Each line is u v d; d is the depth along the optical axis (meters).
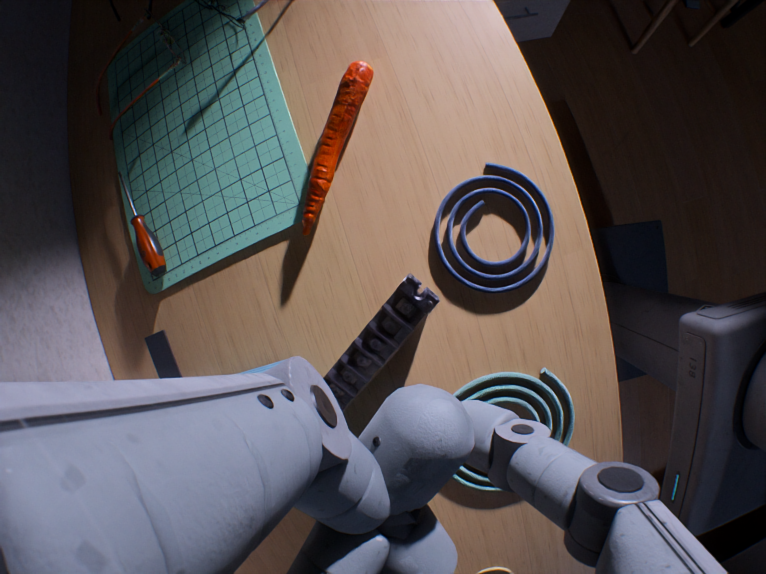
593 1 0.977
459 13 0.268
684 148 1.003
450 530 0.326
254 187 0.309
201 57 0.302
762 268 0.988
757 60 0.864
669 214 1.047
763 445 0.223
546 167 0.276
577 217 0.277
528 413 0.301
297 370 0.058
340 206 0.304
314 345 0.320
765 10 0.803
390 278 0.305
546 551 0.315
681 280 1.065
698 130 0.980
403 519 0.071
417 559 0.071
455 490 0.319
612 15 0.974
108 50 0.321
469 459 0.112
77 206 0.349
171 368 0.319
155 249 0.311
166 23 0.303
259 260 0.319
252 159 0.306
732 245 1.008
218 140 0.309
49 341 0.284
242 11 0.291
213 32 0.297
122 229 0.340
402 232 0.299
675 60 0.954
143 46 0.310
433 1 0.269
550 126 0.271
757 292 1.003
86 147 0.339
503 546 0.321
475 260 0.290
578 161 1.081
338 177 0.301
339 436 0.059
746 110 0.918
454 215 0.288
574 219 0.278
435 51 0.276
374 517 0.066
